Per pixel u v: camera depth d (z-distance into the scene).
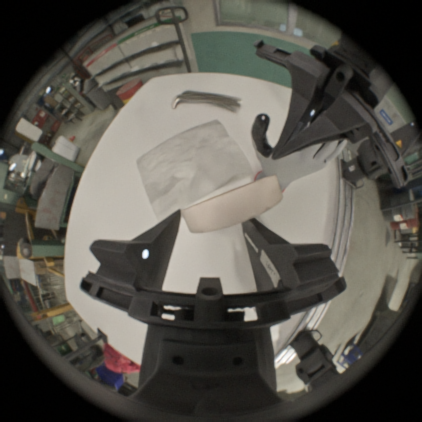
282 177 0.187
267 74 0.685
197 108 0.339
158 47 0.517
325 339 0.665
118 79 0.922
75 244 0.325
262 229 0.090
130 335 0.255
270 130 0.301
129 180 0.324
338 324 0.677
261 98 0.325
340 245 0.211
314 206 0.260
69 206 1.145
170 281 0.272
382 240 0.724
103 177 0.343
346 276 0.790
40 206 0.327
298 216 0.263
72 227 0.338
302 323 0.196
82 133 1.596
